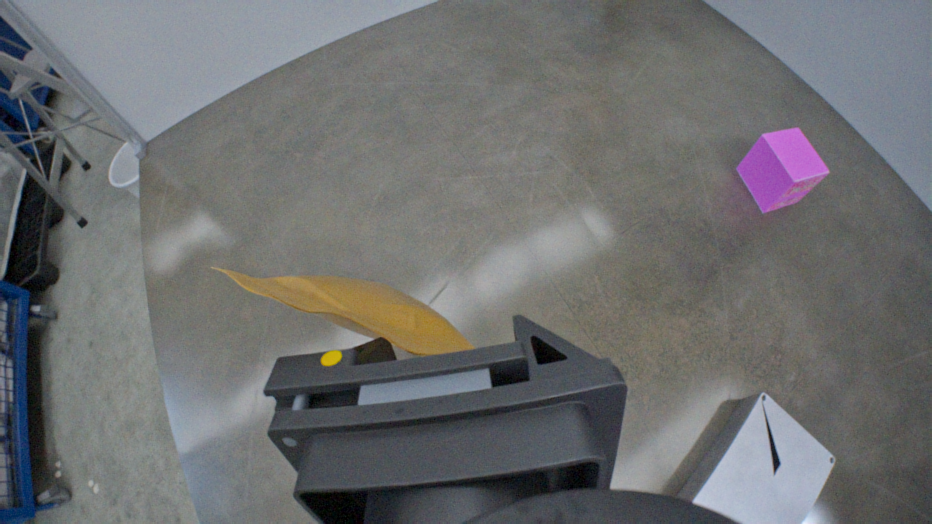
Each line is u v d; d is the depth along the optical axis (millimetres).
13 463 892
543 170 504
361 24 663
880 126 467
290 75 631
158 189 549
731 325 399
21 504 836
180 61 532
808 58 536
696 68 580
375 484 90
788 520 271
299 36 620
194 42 521
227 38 549
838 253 422
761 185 447
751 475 295
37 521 973
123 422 1149
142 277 1407
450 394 108
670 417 366
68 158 1773
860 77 464
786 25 542
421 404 106
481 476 88
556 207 479
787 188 402
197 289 467
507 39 626
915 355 349
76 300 1386
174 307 458
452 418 103
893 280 396
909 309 375
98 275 1432
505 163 512
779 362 374
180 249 496
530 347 154
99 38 423
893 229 428
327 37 650
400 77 600
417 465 93
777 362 375
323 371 124
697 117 532
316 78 619
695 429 357
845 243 427
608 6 664
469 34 638
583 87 566
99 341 1294
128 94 517
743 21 620
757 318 399
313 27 619
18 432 944
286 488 361
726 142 509
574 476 123
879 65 425
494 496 88
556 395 100
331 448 101
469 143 530
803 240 435
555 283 439
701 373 381
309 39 635
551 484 125
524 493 92
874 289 394
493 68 594
